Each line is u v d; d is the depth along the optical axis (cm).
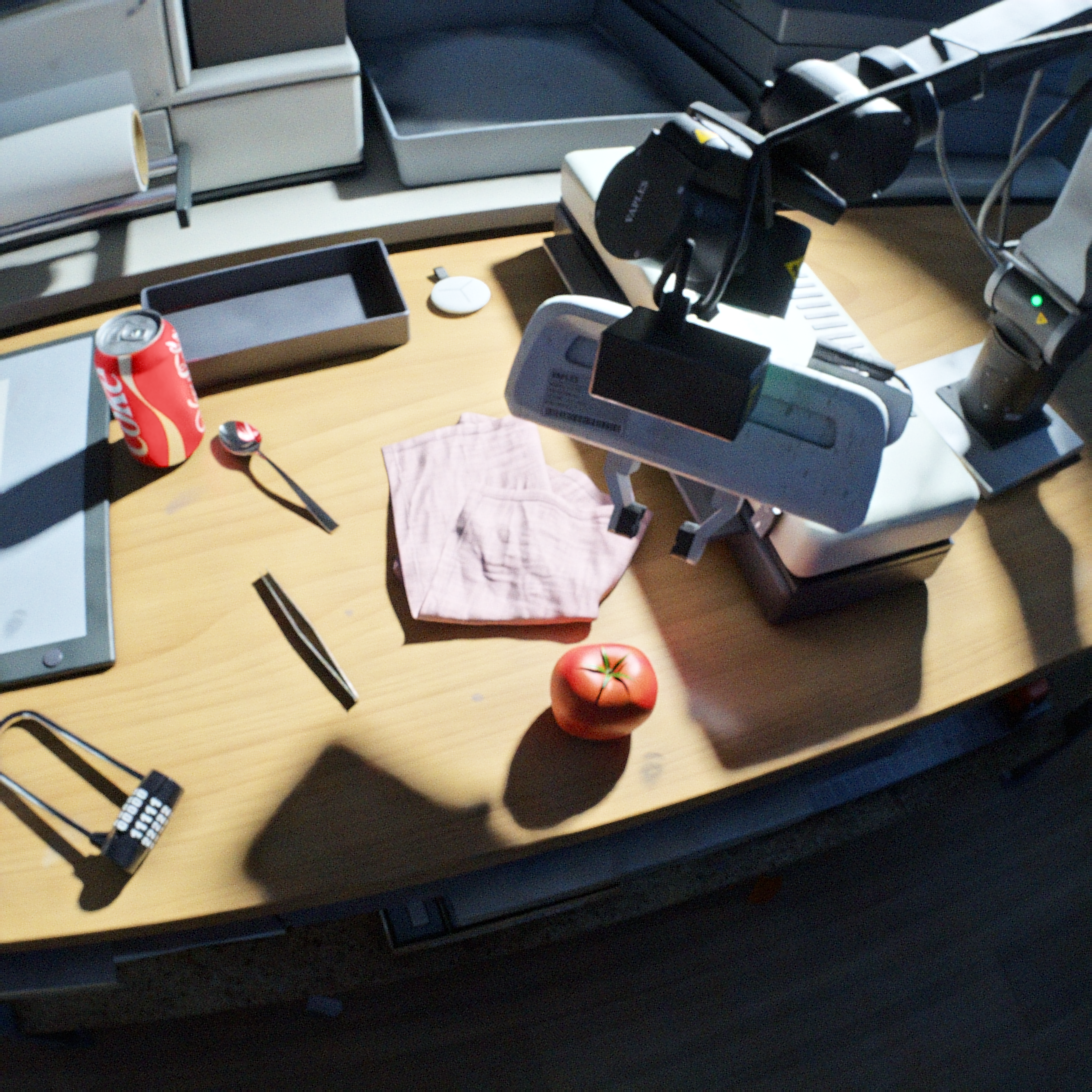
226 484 63.7
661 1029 116.9
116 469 64.0
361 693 54.4
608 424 46.5
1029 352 63.1
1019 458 68.8
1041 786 143.0
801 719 54.9
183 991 98.0
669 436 45.6
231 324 74.2
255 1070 108.2
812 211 40.7
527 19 121.2
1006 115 100.2
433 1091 109.1
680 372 36.5
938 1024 116.5
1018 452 69.2
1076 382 78.0
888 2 91.6
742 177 37.1
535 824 49.9
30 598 55.5
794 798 61.4
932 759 123.1
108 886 45.0
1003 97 97.4
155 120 76.2
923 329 80.4
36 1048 104.2
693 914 128.6
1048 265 58.3
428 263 81.0
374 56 111.2
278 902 45.9
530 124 86.0
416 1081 109.9
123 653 54.6
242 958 102.0
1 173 64.3
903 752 123.7
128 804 46.0
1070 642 59.3
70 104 70.9
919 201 106.0
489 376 72.0
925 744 124.6
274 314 75.2
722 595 60.4
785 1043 115.5
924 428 56.5
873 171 38.4
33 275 79.0
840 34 88.2
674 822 60.0
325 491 63.8
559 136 88.4
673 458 45.8
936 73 35.1
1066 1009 116.3
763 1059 113.9
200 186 84.4
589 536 61.5
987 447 69.1
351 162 88.6
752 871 114.1
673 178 36.7
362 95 103.6
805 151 38.0
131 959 99.3
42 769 48.9
